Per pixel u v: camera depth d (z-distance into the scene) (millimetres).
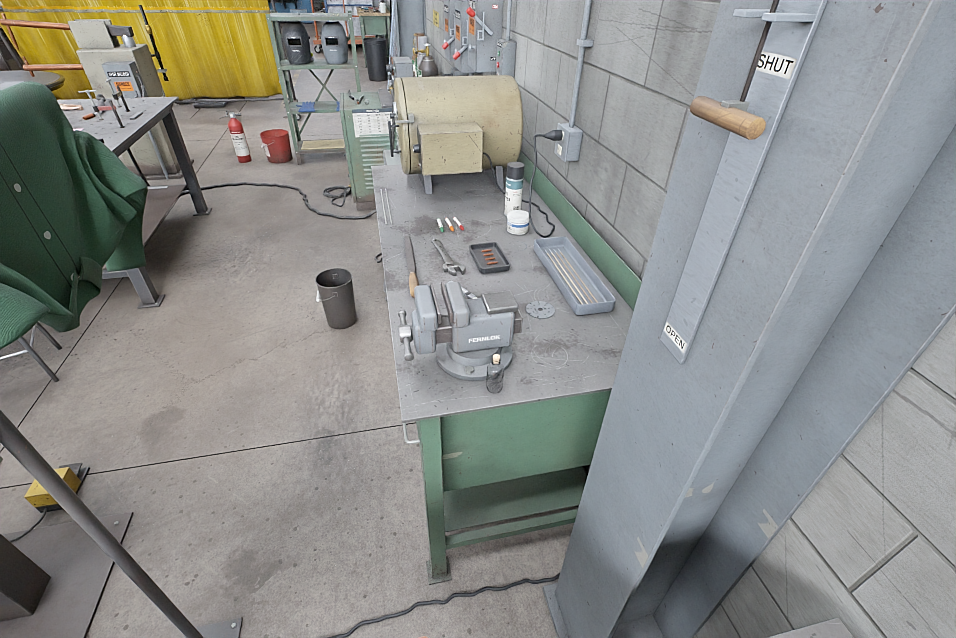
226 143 5262
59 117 964
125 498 1804
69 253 936
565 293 1383
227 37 5525
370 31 8858
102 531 969
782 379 836
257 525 1728
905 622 725
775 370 815
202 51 5579
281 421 2118
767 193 520
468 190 2048
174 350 2486
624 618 1449
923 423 667
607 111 1432
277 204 3983
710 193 599
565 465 1439
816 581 879
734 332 595
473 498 1613
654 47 1169
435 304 1043
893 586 737
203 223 3675
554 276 1456
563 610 1463
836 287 716
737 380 600
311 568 1609
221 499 1808
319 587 1561
